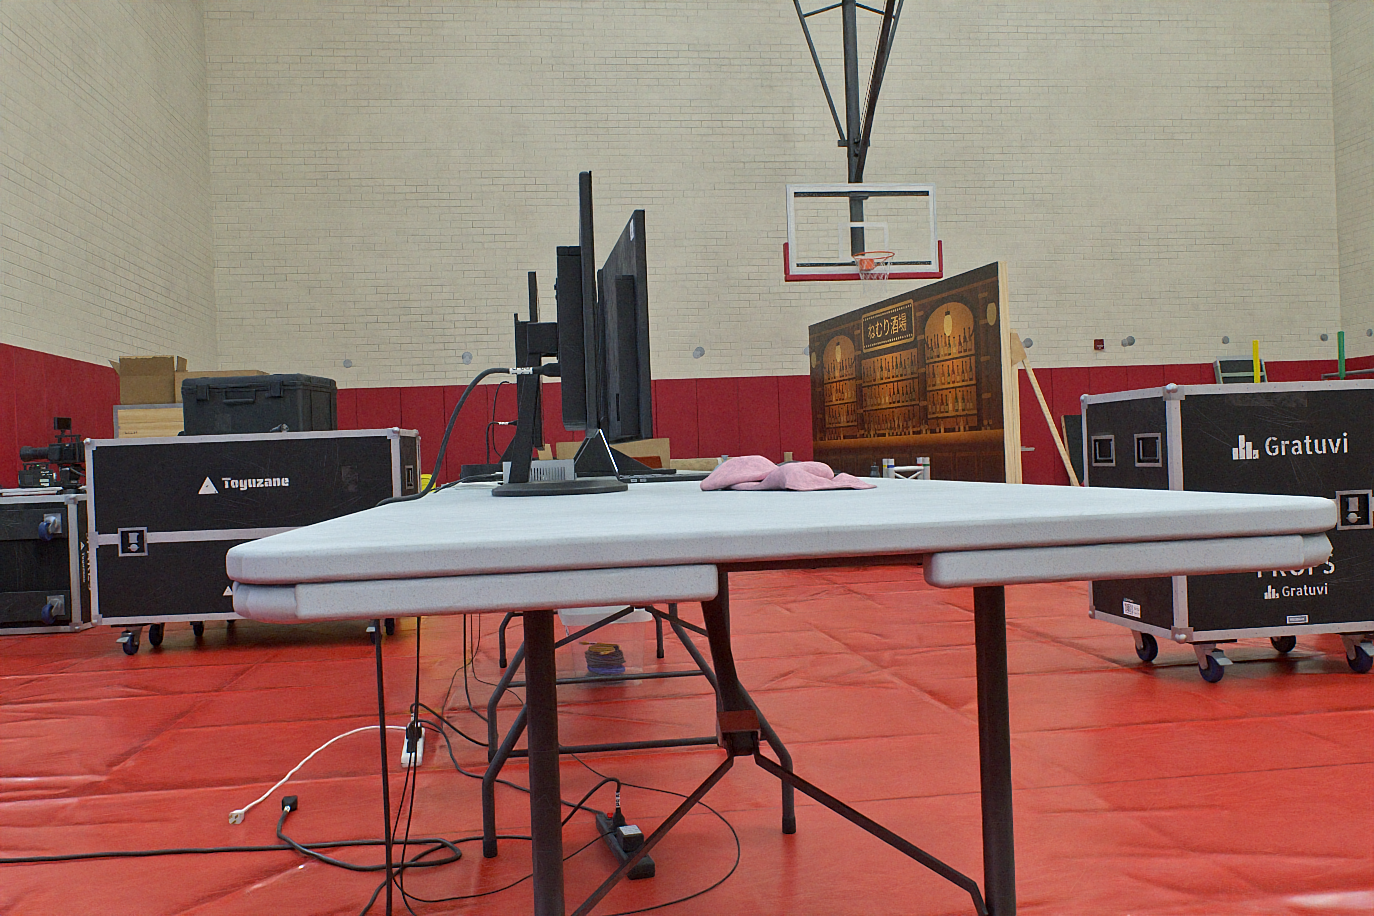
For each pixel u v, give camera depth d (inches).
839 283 675.10
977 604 37.46
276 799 109.15
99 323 462.06
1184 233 701.65
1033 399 687.12
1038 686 147.05
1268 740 116.81
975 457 429.60
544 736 35.42
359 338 641.35
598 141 657.91
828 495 47.96
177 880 88.27
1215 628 143.25
